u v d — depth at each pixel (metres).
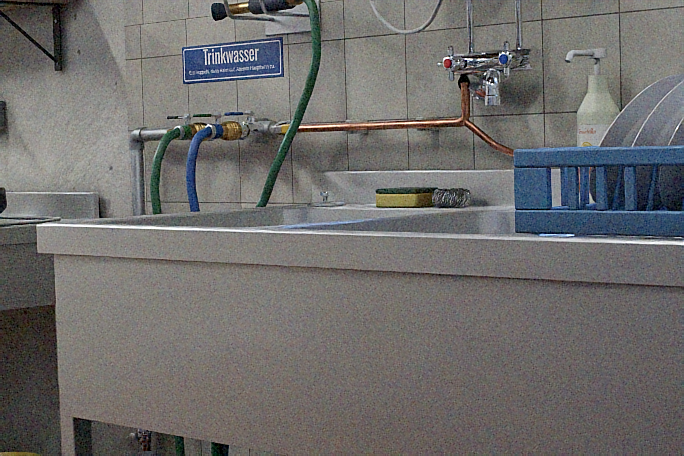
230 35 3.029
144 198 3.186
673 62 2.323
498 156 2.572
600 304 1.695
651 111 1.808
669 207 1.808
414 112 2.699
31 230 3.242
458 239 1.826
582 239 1.701
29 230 3.238
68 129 3.445
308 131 2.814
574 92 2.455
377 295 1.934
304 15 2.856
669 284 1.624
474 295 1.822
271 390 2.086
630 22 2.372
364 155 2.791
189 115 2.991
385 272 1.922
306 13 2.860
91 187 3.396
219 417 2.166
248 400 2.120
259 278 2.089
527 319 1.768
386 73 2.740
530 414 1.774
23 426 3.648
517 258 1.765
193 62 3.111
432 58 2.662
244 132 2.846
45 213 3.487
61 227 2.398
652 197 1.791
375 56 2.757
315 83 2.869
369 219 2.278
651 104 1.806
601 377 1.700
